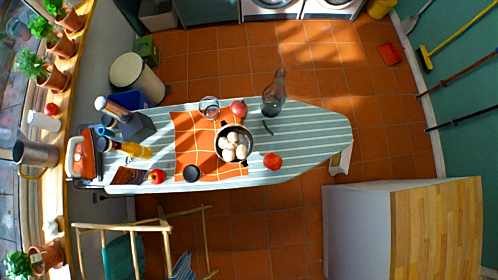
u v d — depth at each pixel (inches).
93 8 37.36
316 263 58.79
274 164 28.51
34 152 24.19
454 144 54.61
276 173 31.03
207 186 30.85
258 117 32.88
